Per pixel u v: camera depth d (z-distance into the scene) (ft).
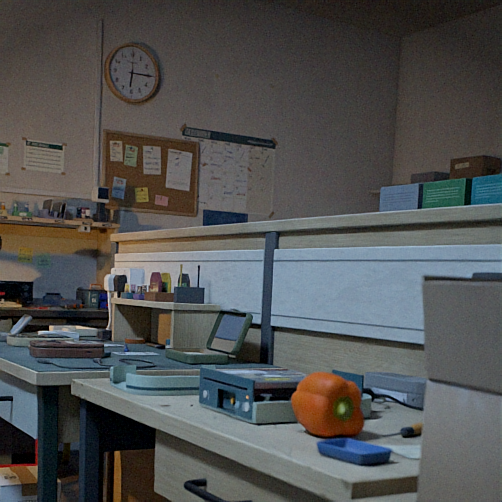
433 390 2.245
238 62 15.099
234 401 3.539
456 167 14.971
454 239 4.201
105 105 13.927
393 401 4.222
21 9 12.965
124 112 14.119
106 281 7.658
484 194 4.384
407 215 4.441
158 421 3.621
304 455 2.800
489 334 1.992
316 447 2.950
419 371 4.466
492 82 14.880
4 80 13.004
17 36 13.000
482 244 4.039
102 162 14.026
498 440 2.015
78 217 13.267
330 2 15.047
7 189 13.246
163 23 14.234
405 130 16.946
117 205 14.285
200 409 3.714
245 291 5.942
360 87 16.597
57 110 13.518
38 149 13.452
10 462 11.720
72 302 13.252
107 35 13.755
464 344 2.086
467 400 2.117
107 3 13.669
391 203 5.025
